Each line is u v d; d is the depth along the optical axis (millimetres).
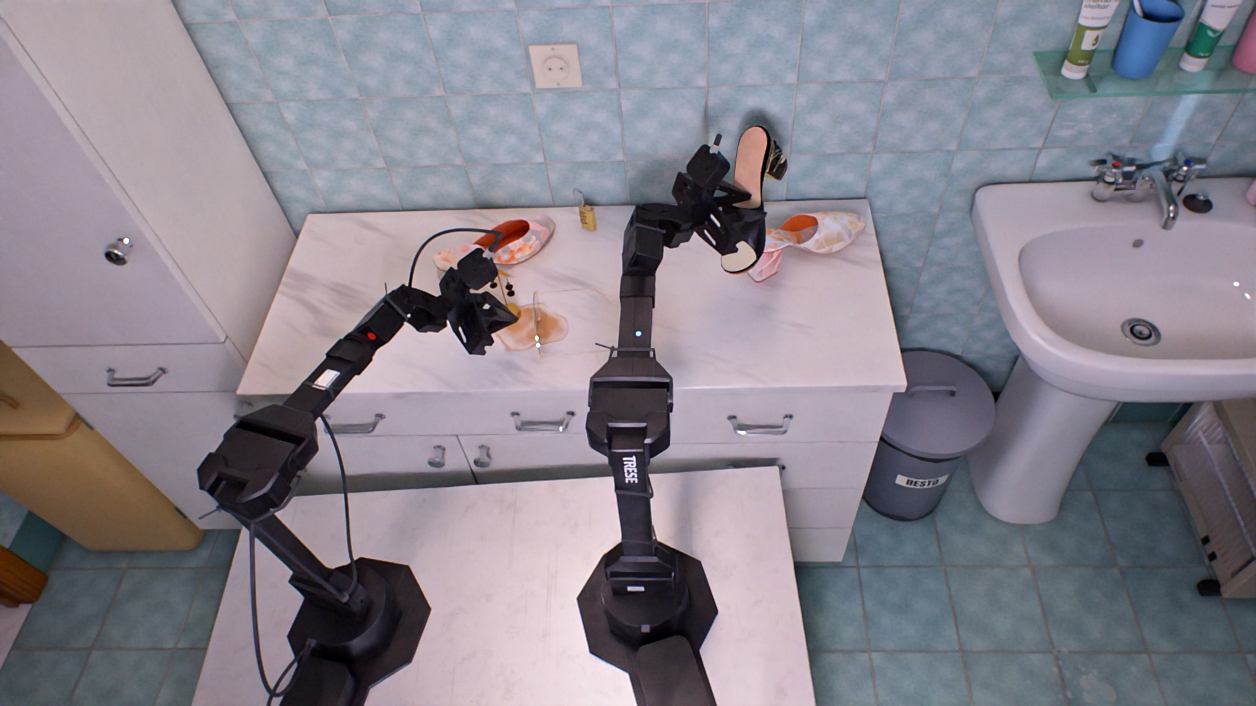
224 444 970
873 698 1787
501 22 1324
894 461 1839
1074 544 1976
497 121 1473
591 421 961
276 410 1008
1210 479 1888
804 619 1900
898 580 1945
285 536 1024
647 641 1218
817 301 1429
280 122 1484
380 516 1404
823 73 1383
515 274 1508
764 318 1412
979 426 1750
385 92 1430
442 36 1345
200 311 1365
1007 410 1904
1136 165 1518
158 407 1590
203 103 1380
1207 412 1934
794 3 1288
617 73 1393
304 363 1406
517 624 1276
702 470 1560
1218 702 1744
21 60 1007
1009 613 1883
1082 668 1801
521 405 1404
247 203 1511
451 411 1423
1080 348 1301
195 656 1924
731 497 1390
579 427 1453
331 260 1557
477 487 1428
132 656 1933
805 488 1610
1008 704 1764
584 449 1510
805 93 1414
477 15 1315
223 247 1431
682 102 1433
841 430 1443
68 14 1083
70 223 1214
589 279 1490
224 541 2104
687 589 1230
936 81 1390
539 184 1583
